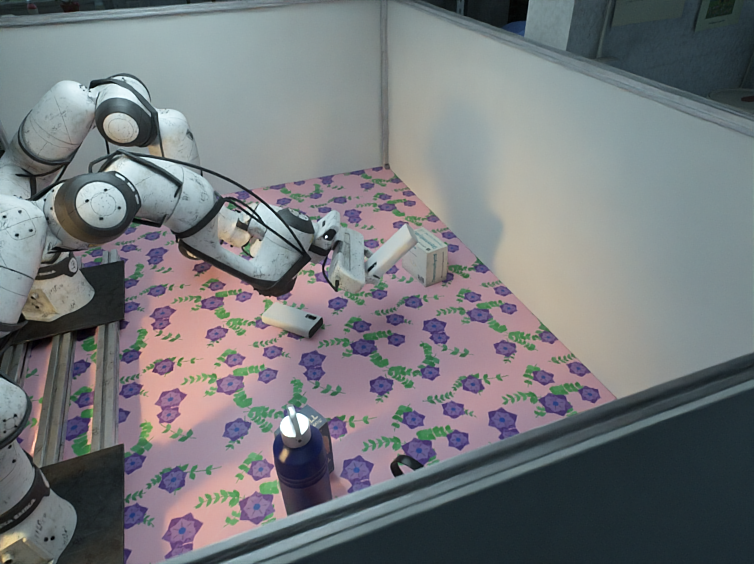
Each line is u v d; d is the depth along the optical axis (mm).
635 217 1024
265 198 2019
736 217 833
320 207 1952
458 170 1652
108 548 896
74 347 1355
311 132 2045
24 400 721
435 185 1834
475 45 1408
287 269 1101
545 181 1259
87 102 1160
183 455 1096
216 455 1094
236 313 1465
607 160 1059
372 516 290
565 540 386
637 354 1103
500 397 1204
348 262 1226
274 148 2027
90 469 1020
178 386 1250
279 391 1231
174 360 1321
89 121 1186
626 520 408
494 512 322
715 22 1342
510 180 1395
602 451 329
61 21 1570
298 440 787
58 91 1136
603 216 1104
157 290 1558
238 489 1031
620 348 1147
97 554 889
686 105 853
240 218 1460
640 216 1012
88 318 1387
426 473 310
